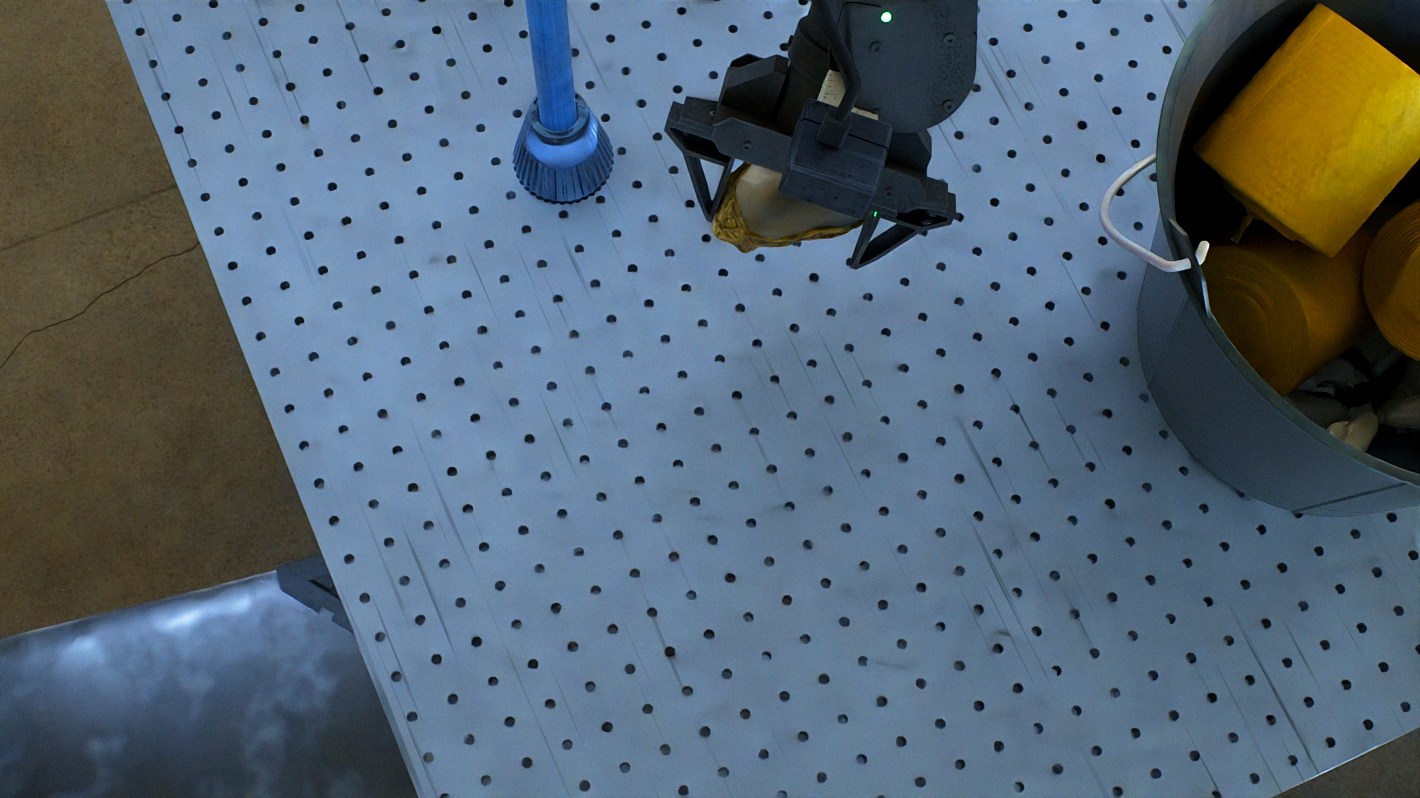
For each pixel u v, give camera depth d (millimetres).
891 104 852
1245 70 1021
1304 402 1091
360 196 1156
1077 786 1051
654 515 1100
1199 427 1052
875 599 1083
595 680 1066
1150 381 1104
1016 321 1141
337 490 1098
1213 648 1076
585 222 1152
